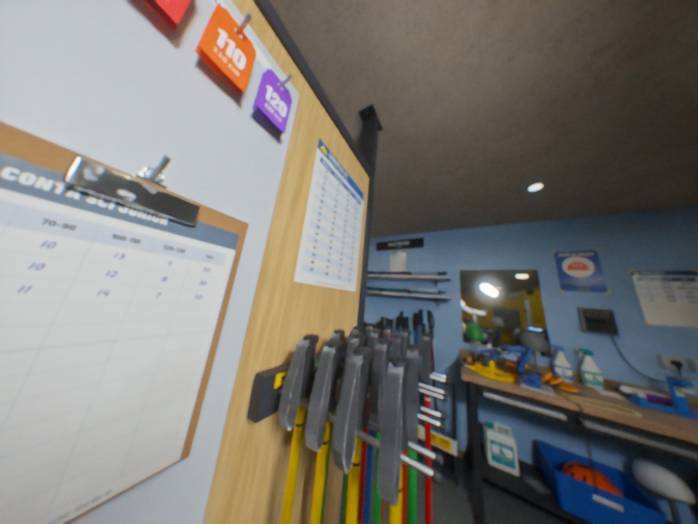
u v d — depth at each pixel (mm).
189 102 240
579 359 1444
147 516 194
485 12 576
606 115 827
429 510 401
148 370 183
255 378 310
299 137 451
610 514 1013
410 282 2288
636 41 604
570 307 1541
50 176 142
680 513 1096
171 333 199
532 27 596
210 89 262
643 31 582
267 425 346
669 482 1015
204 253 229
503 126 921
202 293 225
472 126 936
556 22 581
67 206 148
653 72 673
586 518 1049
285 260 398
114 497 163
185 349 209
